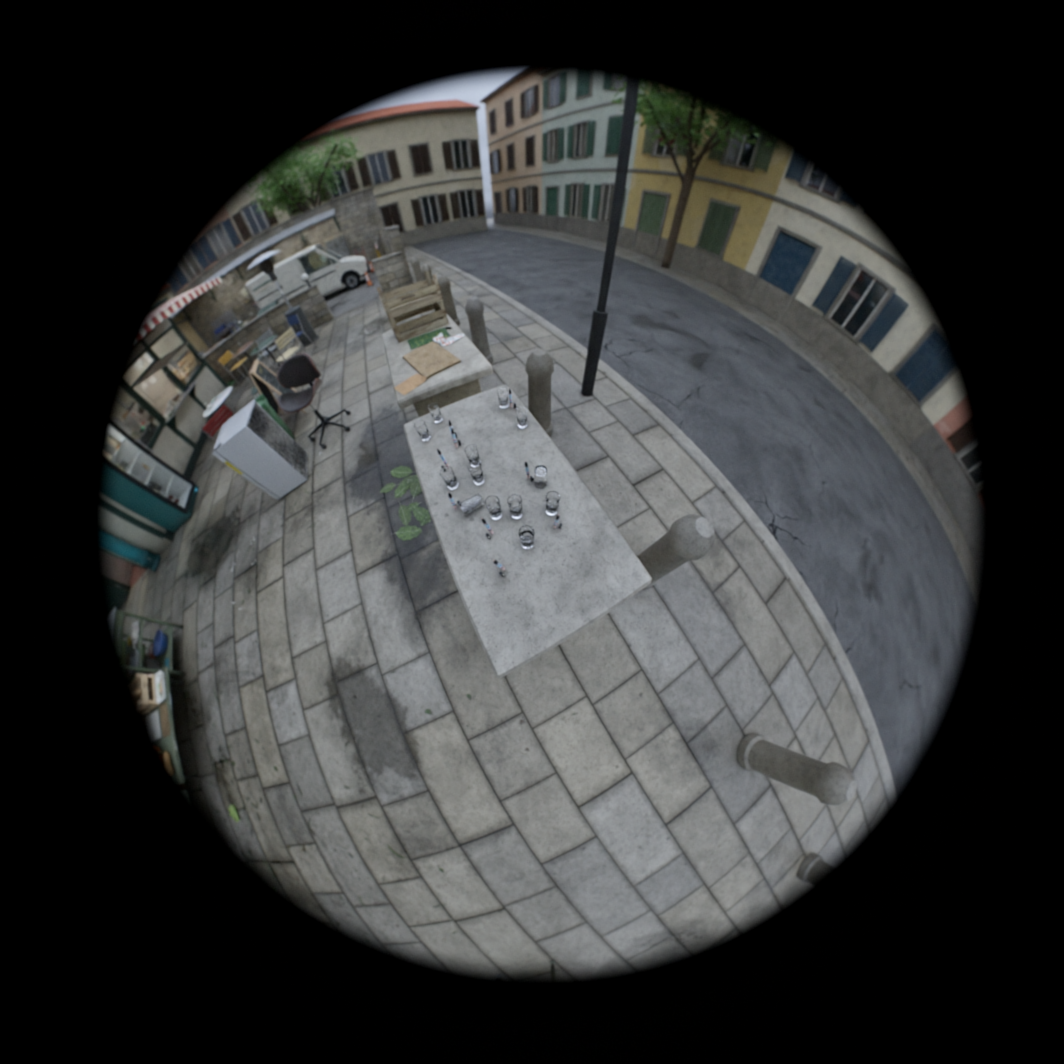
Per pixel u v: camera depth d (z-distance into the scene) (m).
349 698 1.285
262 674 1.259
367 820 0.923
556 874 0.842
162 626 1.208
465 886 0.773
